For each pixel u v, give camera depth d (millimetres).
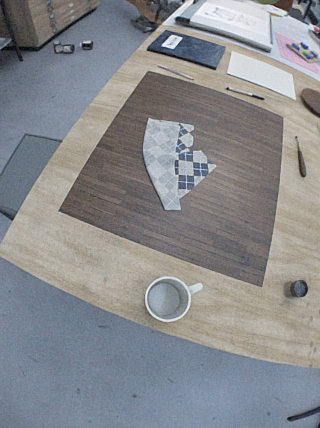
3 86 1745
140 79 729
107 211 536
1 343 987
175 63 781
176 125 647
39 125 1556
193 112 676
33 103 1649
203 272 494
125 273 485
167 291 468
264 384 979
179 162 590
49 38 1980
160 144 616
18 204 864
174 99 695
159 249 509
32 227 510
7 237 496
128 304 460
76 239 507
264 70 812
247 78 772
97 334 1064
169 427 878
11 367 941
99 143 611
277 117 703
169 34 853
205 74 764
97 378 973
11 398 861
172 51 791
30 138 995
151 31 2186
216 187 577
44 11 1653
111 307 455
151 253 505
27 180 908
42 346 1012
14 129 1537
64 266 481
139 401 936
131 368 1007
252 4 1243
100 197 549
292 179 606
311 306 469
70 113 1610
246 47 891
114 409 909
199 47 820
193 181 579
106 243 508
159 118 657
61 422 844
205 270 496
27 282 1137
